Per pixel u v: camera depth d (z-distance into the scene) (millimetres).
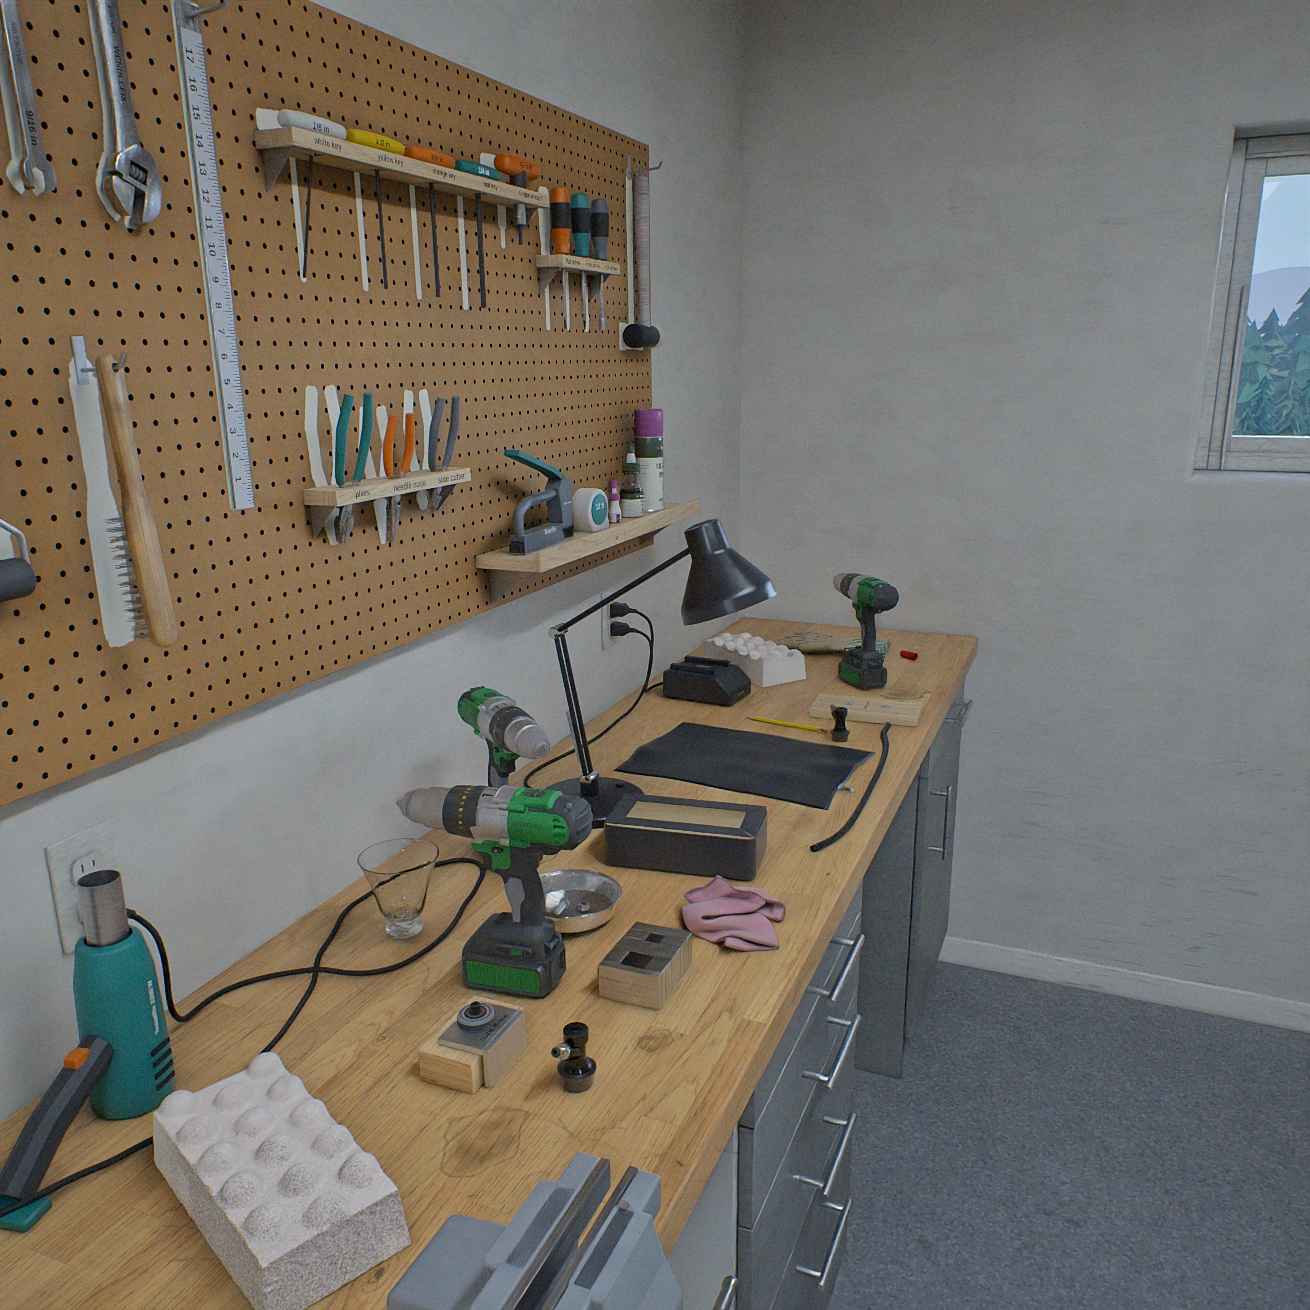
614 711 2107
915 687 2237
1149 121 2246
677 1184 901
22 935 1005
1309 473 2397
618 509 1923
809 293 2600
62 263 954
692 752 1880
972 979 2805
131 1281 812
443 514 1532
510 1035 1050
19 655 952
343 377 1310
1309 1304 1839
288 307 1214
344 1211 801
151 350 1050
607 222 1815
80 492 993
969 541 2601
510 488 1695
